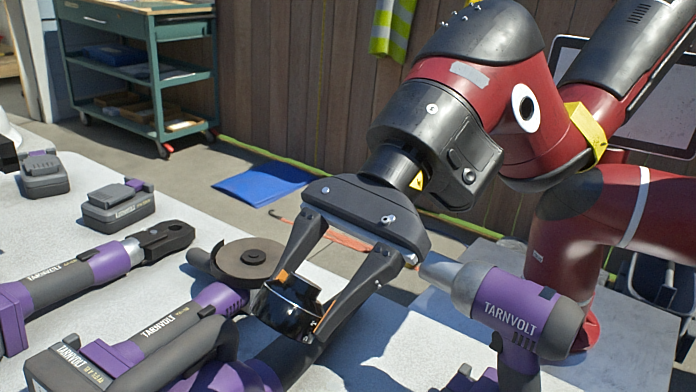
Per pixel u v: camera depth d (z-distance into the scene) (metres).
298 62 2.770
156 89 2.744
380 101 2.569
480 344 0.745
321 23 2.599
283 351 0.611
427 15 2.275
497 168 0.392
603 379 0.889
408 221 0.340
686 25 0.508
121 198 0.921
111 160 2.909
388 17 2.244
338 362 0.688
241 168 2.970
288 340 0.628
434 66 0.388
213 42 2.979
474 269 0.517
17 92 3.850
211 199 2.595
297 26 2.689
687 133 0.776
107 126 3.382
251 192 2.641
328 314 0.328
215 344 0.469
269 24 2.788
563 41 0.794
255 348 0.697
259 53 2.902
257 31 2.853
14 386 0.607
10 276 0.788
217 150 3.181
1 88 3.901
